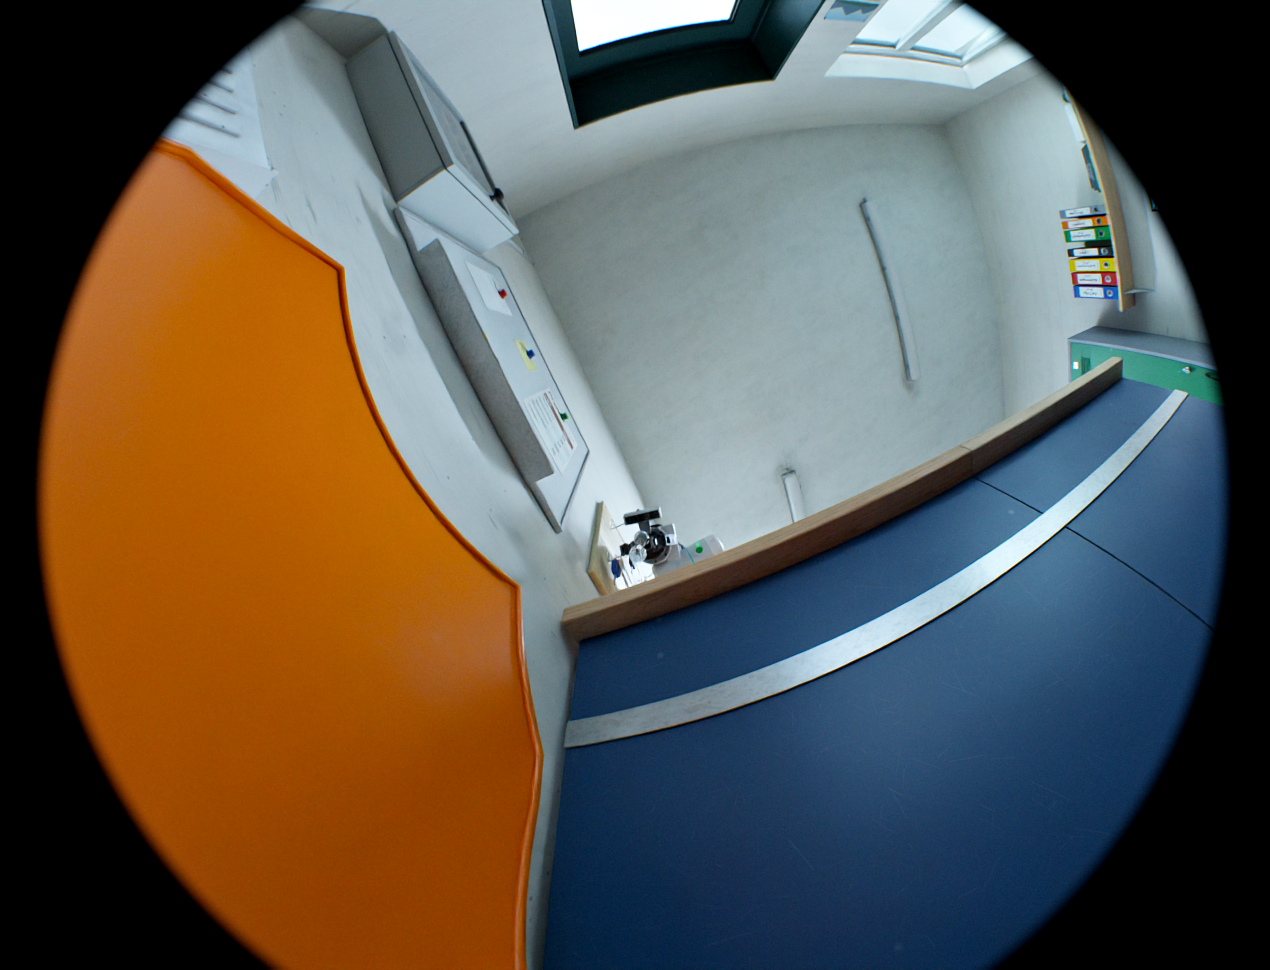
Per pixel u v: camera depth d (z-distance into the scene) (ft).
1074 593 0.655
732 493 7.676
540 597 1.748
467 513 1.422
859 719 0.851
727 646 1.381
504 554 1.587
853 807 0.630
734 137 4.487
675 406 6.881
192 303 0.230
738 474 7.495
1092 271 2.341
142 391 0.166
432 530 0.814
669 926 0.511
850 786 0.687
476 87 1.867
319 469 0.506
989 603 0.885
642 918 0.549
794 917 0.434
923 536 1.335
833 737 0.846
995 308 5.626
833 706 0.937
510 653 0.773
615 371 6.578
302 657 0.328
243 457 0.337
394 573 0.602
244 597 0.280
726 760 0.941
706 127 3.990
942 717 0.698
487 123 2.489
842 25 1.456
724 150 4.711
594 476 4.027
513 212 4.947
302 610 0.365
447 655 0.607
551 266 5.701
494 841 0.381
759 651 1.285
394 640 0.510
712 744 1.015
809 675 1.074
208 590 0.231
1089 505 0.818
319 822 0.204
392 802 0.309
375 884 0.194
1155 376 1.626
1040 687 0.548
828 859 0.537
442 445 1.408
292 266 0.443
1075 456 1.046
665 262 5.726
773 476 7.527
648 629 1.678
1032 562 0.870
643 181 5.034
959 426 7.005
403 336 1.326
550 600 1.838
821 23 1.491
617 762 1.079
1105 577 0.586
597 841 0.813
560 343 5.291
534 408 2.720
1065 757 0.351
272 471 0.391
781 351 6.420
